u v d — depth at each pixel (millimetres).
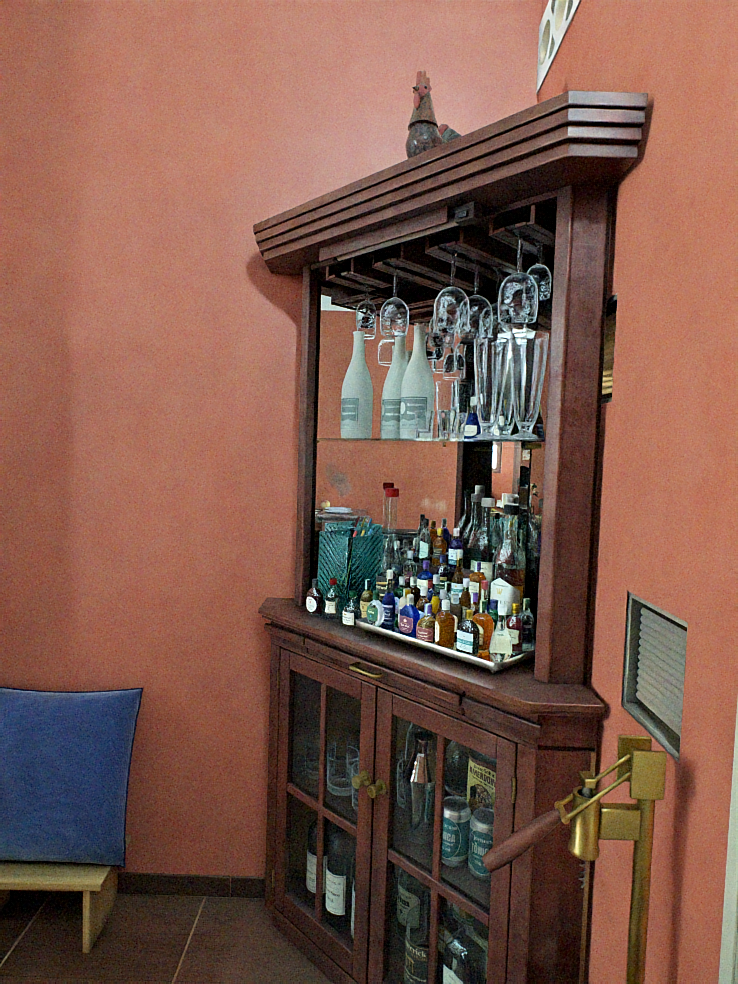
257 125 1625
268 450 1673
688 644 777
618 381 1026
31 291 1651
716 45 757
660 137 901
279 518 1683
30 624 1702
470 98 1620
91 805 1555
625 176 1024
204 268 1646
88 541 1689
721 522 713
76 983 1448
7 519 1686
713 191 753
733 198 710
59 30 1613
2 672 1710
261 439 1672
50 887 1511
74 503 1683
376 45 1613
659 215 896
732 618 686
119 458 1676
